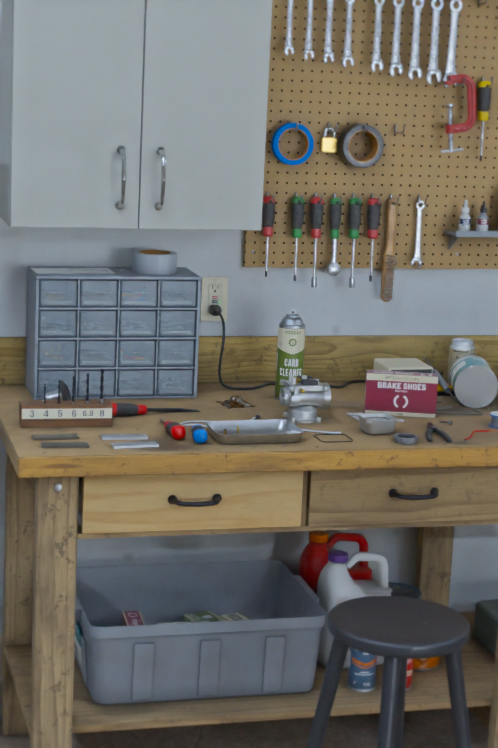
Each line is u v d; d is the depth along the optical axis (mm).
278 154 4031
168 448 3496
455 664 3318
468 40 4138
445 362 4315
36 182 3718
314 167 4107
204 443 3552
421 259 4233
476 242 4262
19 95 3667
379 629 3281
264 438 3564
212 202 3832
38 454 3399
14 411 3762
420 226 4193
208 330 4150
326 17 4032
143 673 3746
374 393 3885
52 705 3573
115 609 4123
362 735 4245
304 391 3742
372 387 3882
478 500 3720
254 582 4210
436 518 3702
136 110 3741
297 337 3968
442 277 4282
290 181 4099
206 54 3754
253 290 4158
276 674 3835
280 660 3826
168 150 3779
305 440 3620
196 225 3834
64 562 3509
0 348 4004
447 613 3385
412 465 3590
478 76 4166
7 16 3731
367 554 4046
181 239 4082
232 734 4214
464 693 3337
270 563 4214
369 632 3258
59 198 3739
